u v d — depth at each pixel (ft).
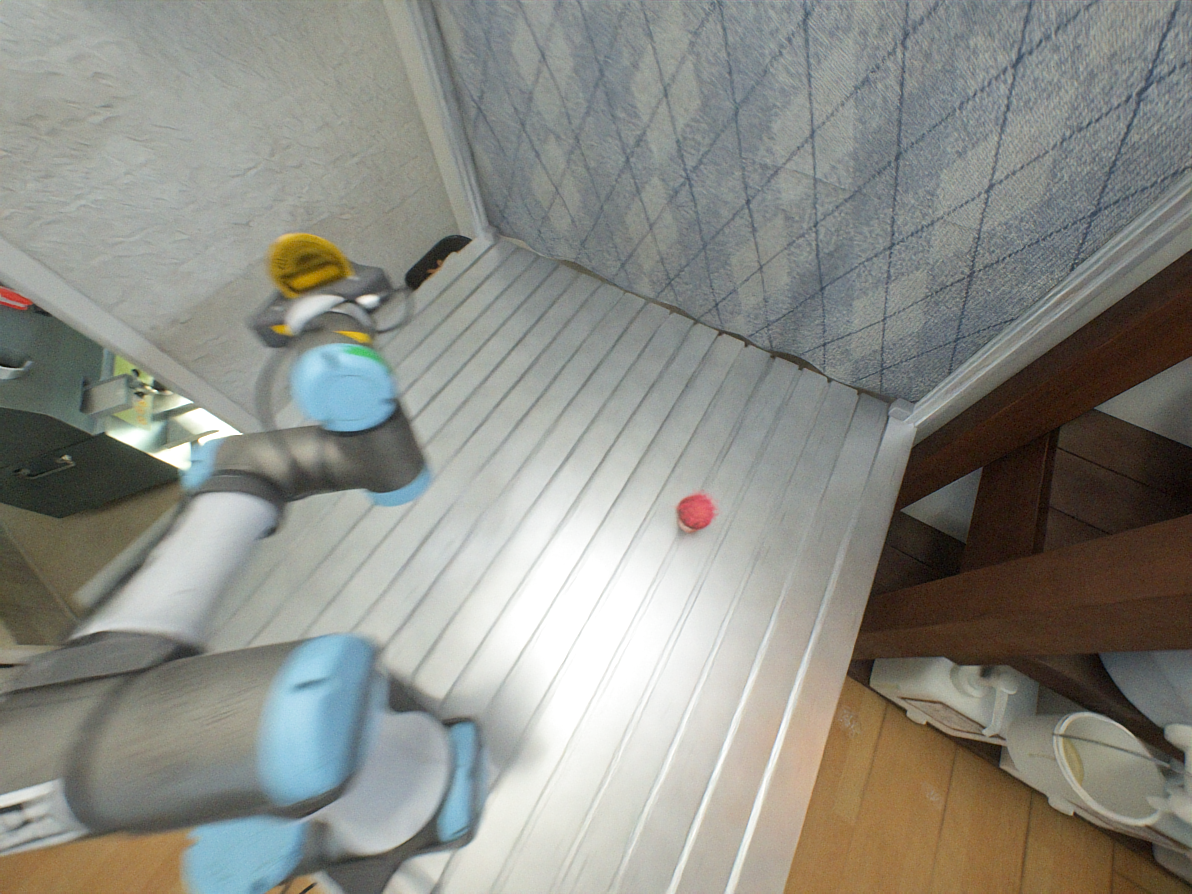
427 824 1.117
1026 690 3.022
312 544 2.280
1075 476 2.492
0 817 0.616
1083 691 2.082
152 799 0.633
